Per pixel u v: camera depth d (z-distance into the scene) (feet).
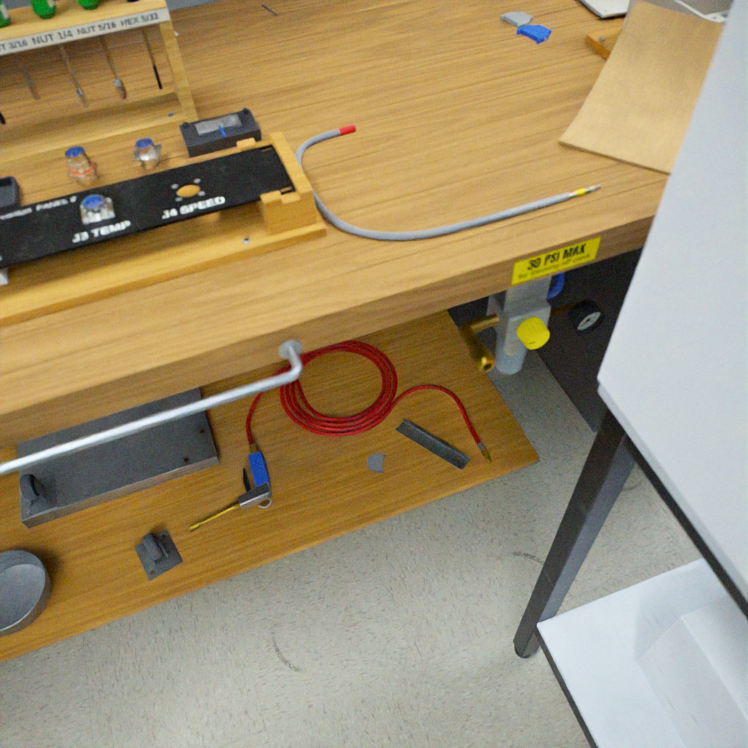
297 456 4.436
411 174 2.456
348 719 3.994
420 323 5.138
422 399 4.685
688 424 1.681
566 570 3.008
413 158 2.519
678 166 1.444
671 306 1.608
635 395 1.878
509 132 2.600
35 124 2.713
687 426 1.688
